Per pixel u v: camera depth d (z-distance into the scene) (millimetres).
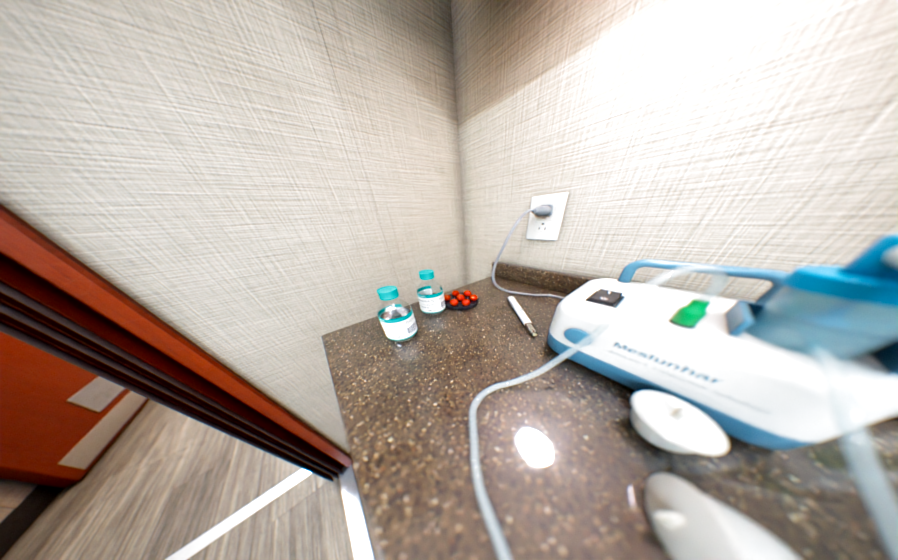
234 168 264
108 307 239
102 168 208
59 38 173
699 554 82
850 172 166
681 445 113
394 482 127
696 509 89
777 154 186
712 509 87
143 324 262
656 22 203
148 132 216
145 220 237
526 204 397
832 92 158
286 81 261
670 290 203
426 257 534
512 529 105
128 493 648
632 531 102
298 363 429
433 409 174
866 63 146
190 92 222
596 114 265
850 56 149
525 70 302
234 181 268
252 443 412
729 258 234
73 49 178
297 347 413
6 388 648
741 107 189
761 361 112
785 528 100
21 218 193
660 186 250
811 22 153
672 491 99
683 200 241
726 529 81
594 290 215
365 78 309
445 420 164
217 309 310
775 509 106
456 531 106
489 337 272
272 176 289
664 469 125
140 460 742
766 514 104
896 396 89
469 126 416
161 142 223
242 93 244
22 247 193
